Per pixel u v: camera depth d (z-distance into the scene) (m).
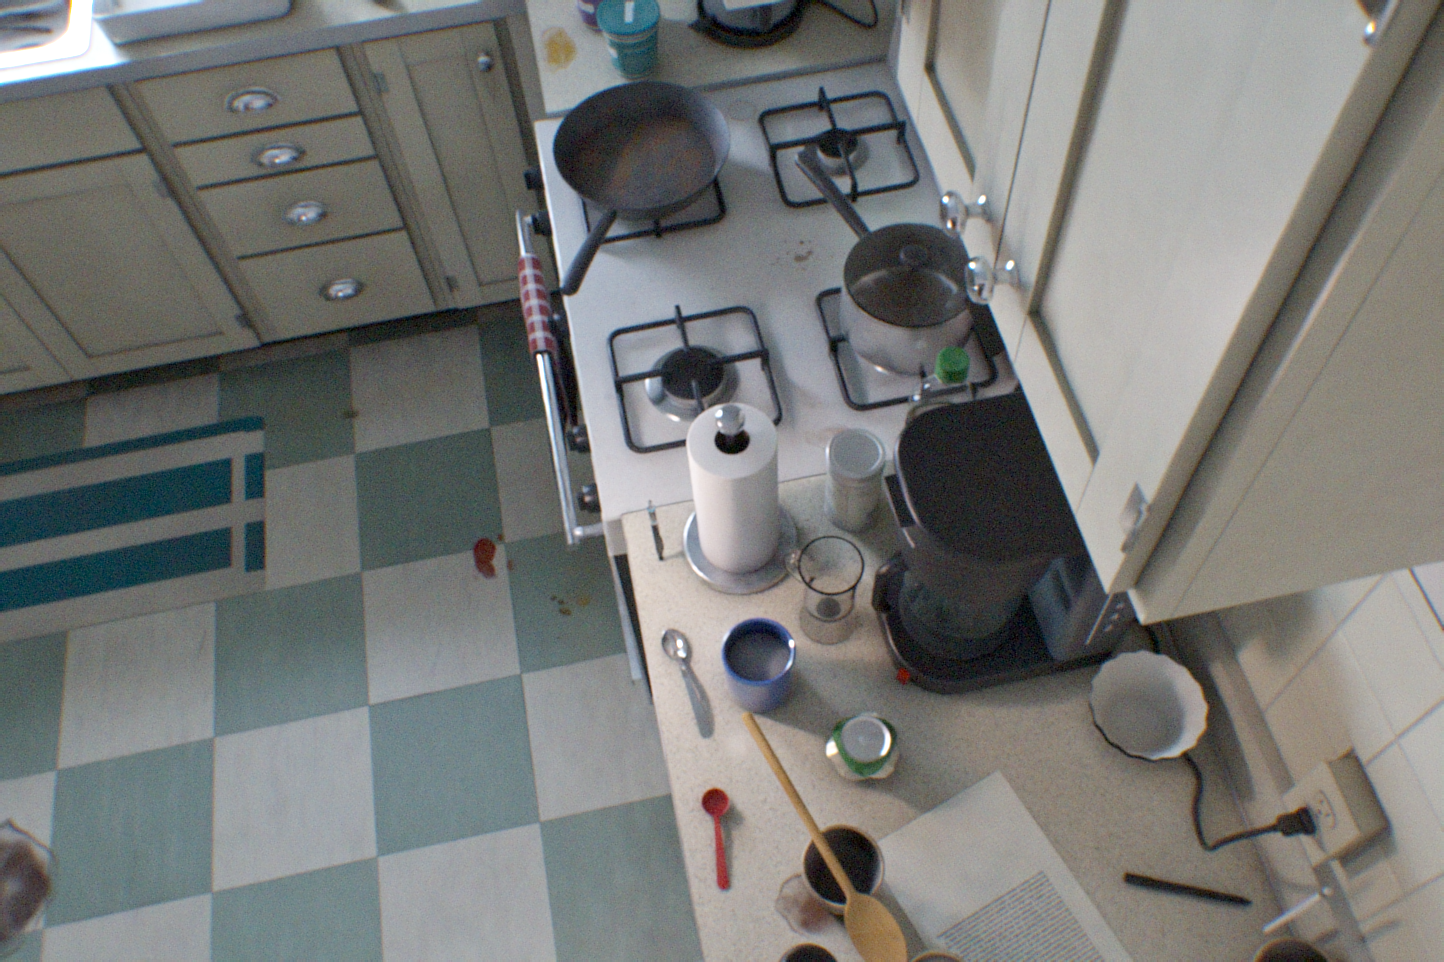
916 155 1.918
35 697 2.499
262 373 2.897
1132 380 0.688
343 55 2.227
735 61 2.029
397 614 2.559
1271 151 0.504
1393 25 0.421
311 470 2.751
